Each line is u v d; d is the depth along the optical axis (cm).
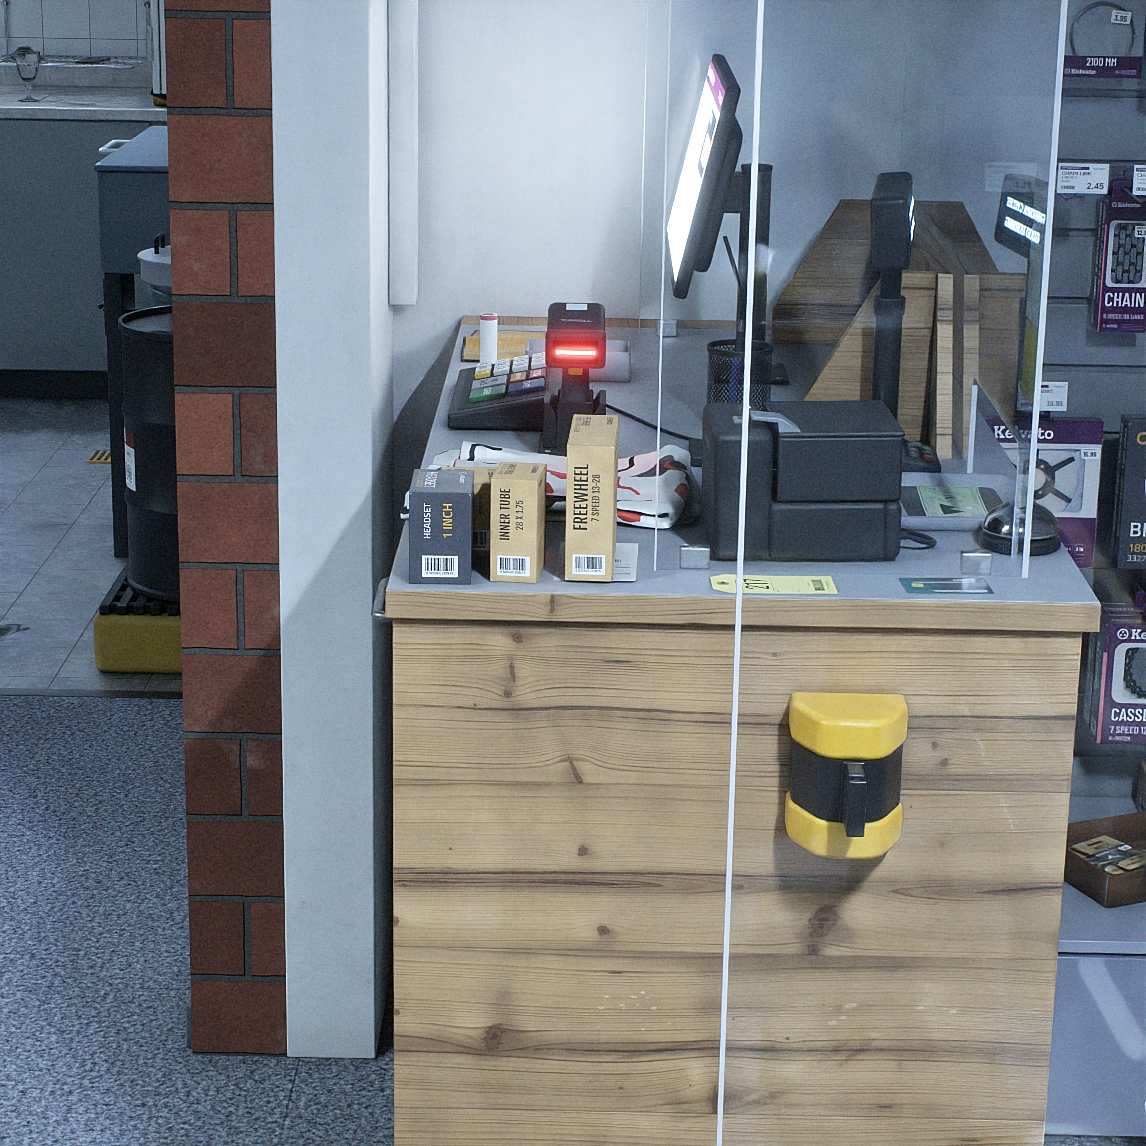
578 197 379.7
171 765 493.5
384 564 377.7
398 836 256.9
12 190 771.9
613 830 256.4
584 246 381.7
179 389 350.9
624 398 331.4
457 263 382.6
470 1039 263.1
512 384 318.7
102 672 545.8
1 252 777.3
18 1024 387.6
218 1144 353.8
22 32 819.2
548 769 254.7
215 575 358.3
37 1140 354.0
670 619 248.9
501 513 249.4
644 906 258.7
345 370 349.7
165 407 532.5
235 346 349.1
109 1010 392.6
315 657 361.3
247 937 373.7
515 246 381.8
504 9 372.2
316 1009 376.5
